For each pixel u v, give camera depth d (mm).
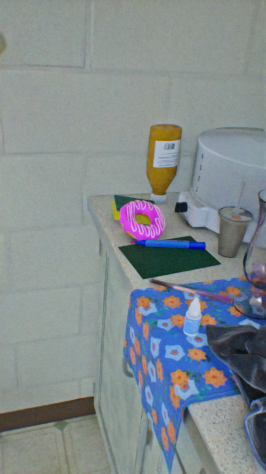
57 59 943
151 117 1075
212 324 681
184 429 674
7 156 1021
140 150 1111
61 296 1272
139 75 1015
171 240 902
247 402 560
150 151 1032
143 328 702
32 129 1003
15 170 1040
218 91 1092
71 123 1023
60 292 1263
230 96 1109
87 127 1039
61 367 1417
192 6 971
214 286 791
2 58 910
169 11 962
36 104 977
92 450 1454
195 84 1065
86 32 936
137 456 982
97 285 1290
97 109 1025
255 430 519
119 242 910
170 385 596
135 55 987
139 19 951
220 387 582
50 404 1488
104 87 1004
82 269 1245
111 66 984
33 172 1056
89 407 1555
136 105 1048
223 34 1023
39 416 1501
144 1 936
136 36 967
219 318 711
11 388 1398
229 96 1108
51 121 1007
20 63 926
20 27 892
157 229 910
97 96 1009
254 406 540
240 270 852
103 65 978
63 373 1434
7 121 977
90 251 1221
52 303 1275
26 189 1073
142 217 976
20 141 1008
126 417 1077
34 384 1420
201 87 1073
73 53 947
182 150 1146
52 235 1159
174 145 1029
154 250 891
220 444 506
